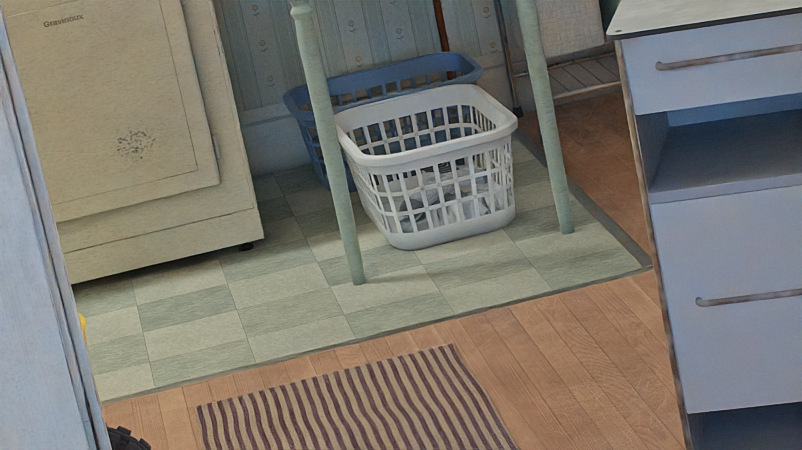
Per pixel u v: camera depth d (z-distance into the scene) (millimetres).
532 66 5651
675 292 3900
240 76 6819
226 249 6225
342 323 5464
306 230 6247
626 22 3829
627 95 3804
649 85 3800
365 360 5194
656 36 3773
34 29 5863
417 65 6783
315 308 5608
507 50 6876
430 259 5796
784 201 3818
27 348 2344
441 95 6338
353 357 5228
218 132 6054
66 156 5954
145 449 4367
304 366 5235
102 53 5907
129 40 5910
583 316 5188
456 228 5878
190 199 6084
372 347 5266
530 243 5761
